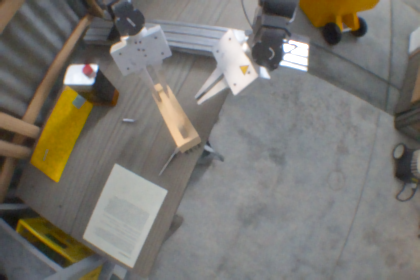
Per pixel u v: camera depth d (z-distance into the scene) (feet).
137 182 2.353
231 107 5.285
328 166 5.021
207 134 2.460
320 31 5.776
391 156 5.068
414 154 4.347
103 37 2.574
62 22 2.368
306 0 5.484
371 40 5.778
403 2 6.254
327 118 5.252
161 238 2.242
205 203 4.859
